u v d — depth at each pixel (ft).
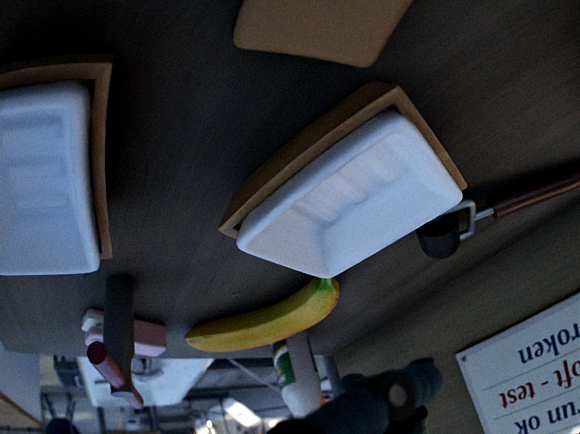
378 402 0.313
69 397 6.667
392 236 0.703
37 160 0.211
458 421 1.478
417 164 0.582
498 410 1.339
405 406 0.335
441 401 1.541
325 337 1.661
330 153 0.466
